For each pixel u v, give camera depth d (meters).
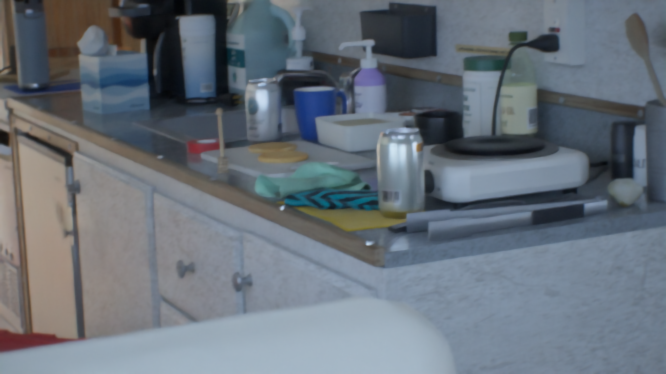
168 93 3.610
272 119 2.802
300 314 0.719
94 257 3.101
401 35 2.927
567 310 2.059
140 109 3.408
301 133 2.872
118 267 2.949
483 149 2.225
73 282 3.303
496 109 2.489
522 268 2.016
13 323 4.009
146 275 2.787
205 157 2.684
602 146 2.477
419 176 2.107
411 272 1.942
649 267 2.109
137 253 2.823
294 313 0.721
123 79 3.376
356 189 2.314
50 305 3.519
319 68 3.441
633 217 2.084
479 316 1.998
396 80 3.117
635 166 2.297
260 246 2.256
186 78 3.510
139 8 3.522
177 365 0.669
